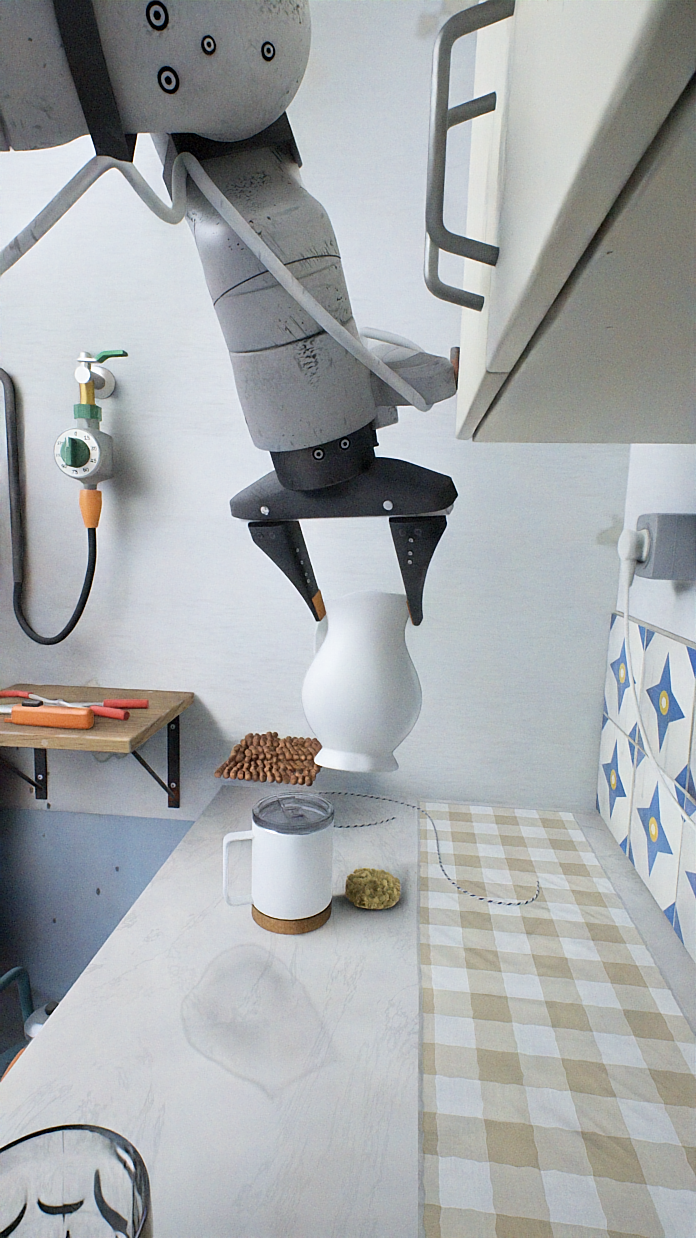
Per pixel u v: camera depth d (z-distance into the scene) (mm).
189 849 885
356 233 980
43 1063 540
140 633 1098
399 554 410
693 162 161
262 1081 526
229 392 1030
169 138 308
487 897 789
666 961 686
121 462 1063
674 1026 597
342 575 1050
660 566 730
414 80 946
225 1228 420
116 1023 582
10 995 1214
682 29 122
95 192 1011
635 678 880
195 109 276
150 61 265
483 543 1021
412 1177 455
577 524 1003
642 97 141
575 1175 459
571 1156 472
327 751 452
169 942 692
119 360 1041
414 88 947
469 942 702
